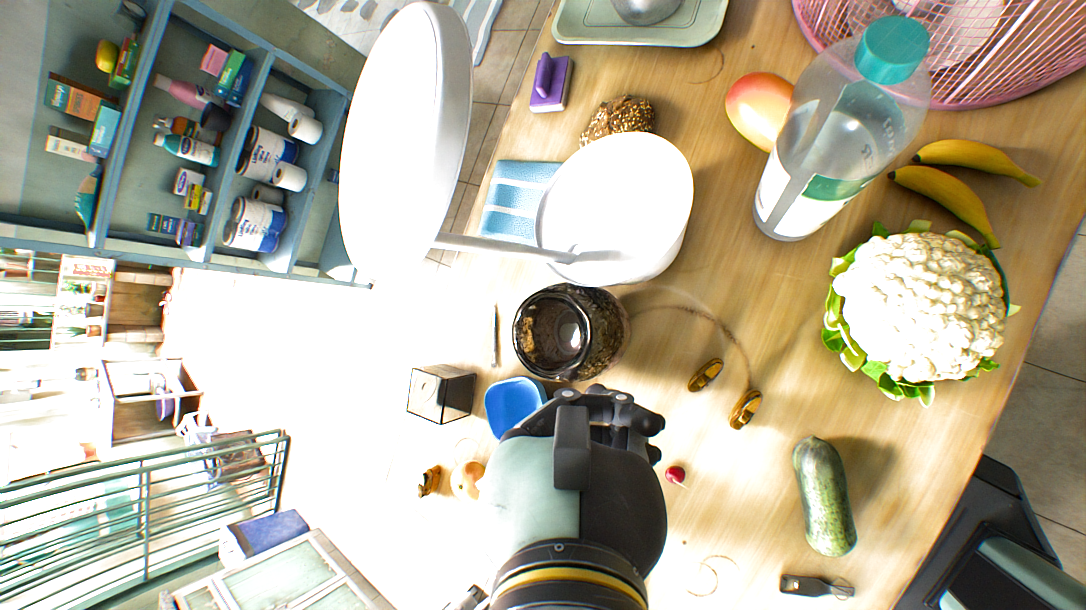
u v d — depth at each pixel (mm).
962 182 328
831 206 278
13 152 768
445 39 155
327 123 1330
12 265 2928
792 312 407
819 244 397
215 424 2617
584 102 538
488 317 589
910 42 138
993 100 303
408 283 1689
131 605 1376
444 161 162
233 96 1025
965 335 250
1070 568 679
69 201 880
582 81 542
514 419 551
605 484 140
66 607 1322
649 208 364
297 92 1402
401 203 179
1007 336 303
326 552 1783
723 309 441
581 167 431
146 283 3054
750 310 427
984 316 252
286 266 1381
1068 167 284
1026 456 724
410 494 644
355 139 244
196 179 1127
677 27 477
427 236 182
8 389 2101
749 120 386
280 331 2178
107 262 2849
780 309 413
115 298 3002
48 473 1115
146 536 1410
